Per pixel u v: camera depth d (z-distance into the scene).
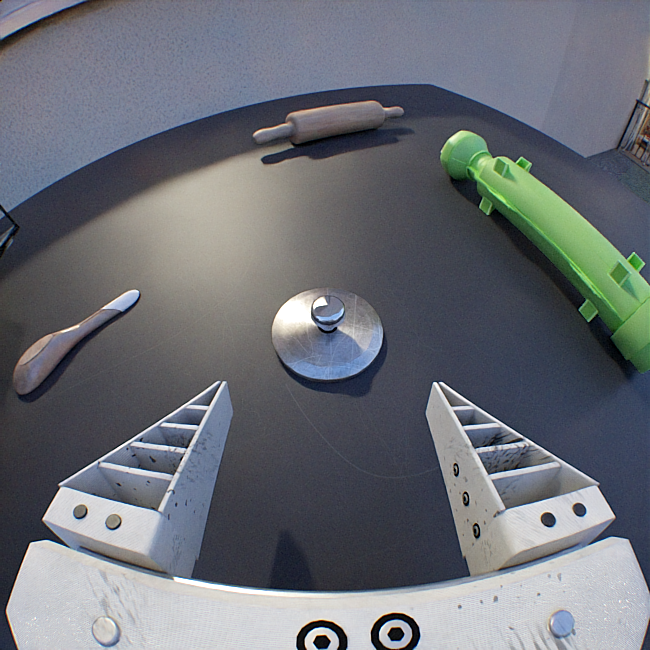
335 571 0.120
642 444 0.144
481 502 0.073
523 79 1.109
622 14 0.945
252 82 0.615
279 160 0.330
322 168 0.318
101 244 0.250
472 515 0.076
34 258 0.245
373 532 0.131
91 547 0.055
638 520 0.115
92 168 0.364
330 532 0.131
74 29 0.287
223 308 0.205
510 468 0.089
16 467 0.130
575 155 0.447
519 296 0.217
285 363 0.177
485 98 1.093
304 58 0.630
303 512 0.136
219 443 0.108
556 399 0.168
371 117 0.364
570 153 0.448
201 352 0.186
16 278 0.229
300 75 0.665
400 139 0.379
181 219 0.265
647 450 0.141
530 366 0.182
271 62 0.597
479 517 0.072
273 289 0.215
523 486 0.077
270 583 0.115
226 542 0.125
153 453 0.083
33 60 0.276
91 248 0.247
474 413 0.105
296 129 0.332
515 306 0.211
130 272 0.226
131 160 0.361
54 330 0.193
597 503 0.057
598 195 0.349
